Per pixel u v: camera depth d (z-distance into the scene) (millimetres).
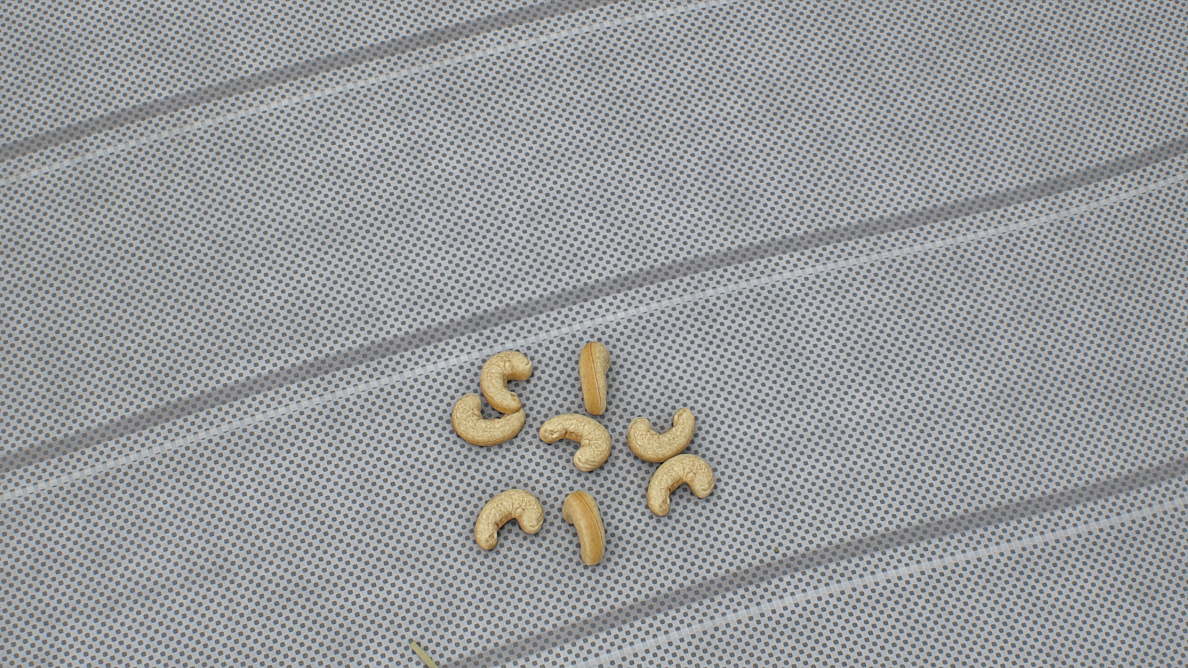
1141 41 1126
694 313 1055
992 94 1109
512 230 1066
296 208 1063
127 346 1032
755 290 1061
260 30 1099
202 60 1091
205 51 1093
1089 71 1117
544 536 1010
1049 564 1018
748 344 1050
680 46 1109
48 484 1005
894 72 1110
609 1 1116
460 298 1051
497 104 1091
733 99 1099
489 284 1054
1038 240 1080
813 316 1058
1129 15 1131
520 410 1026
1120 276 1075
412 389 1032
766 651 995
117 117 1076
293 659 981
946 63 1114
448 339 1043
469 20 1108
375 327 1043
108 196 1060
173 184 1064
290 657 981
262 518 1005
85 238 1051
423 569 1000
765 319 1056
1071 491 1032
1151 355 1060
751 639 997
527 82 1096
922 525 1021
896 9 1124
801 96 1102
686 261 1065
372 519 1008
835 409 1040
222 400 1025
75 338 1032
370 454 1019
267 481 1012
